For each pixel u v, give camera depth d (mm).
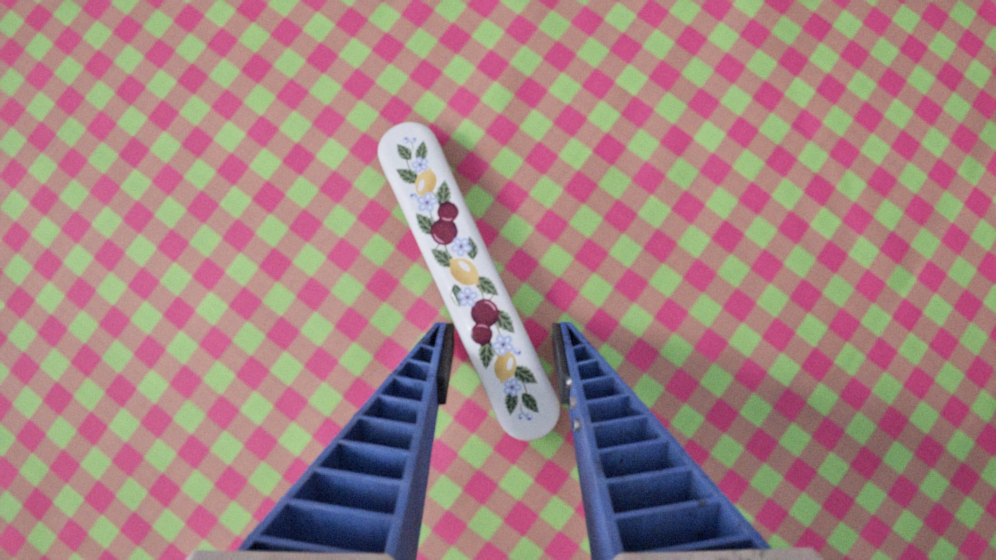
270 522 106
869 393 198
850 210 203
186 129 208
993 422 197
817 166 205
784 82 207
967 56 208
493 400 180
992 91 206
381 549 109
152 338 202
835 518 195
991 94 206
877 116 206
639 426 139
